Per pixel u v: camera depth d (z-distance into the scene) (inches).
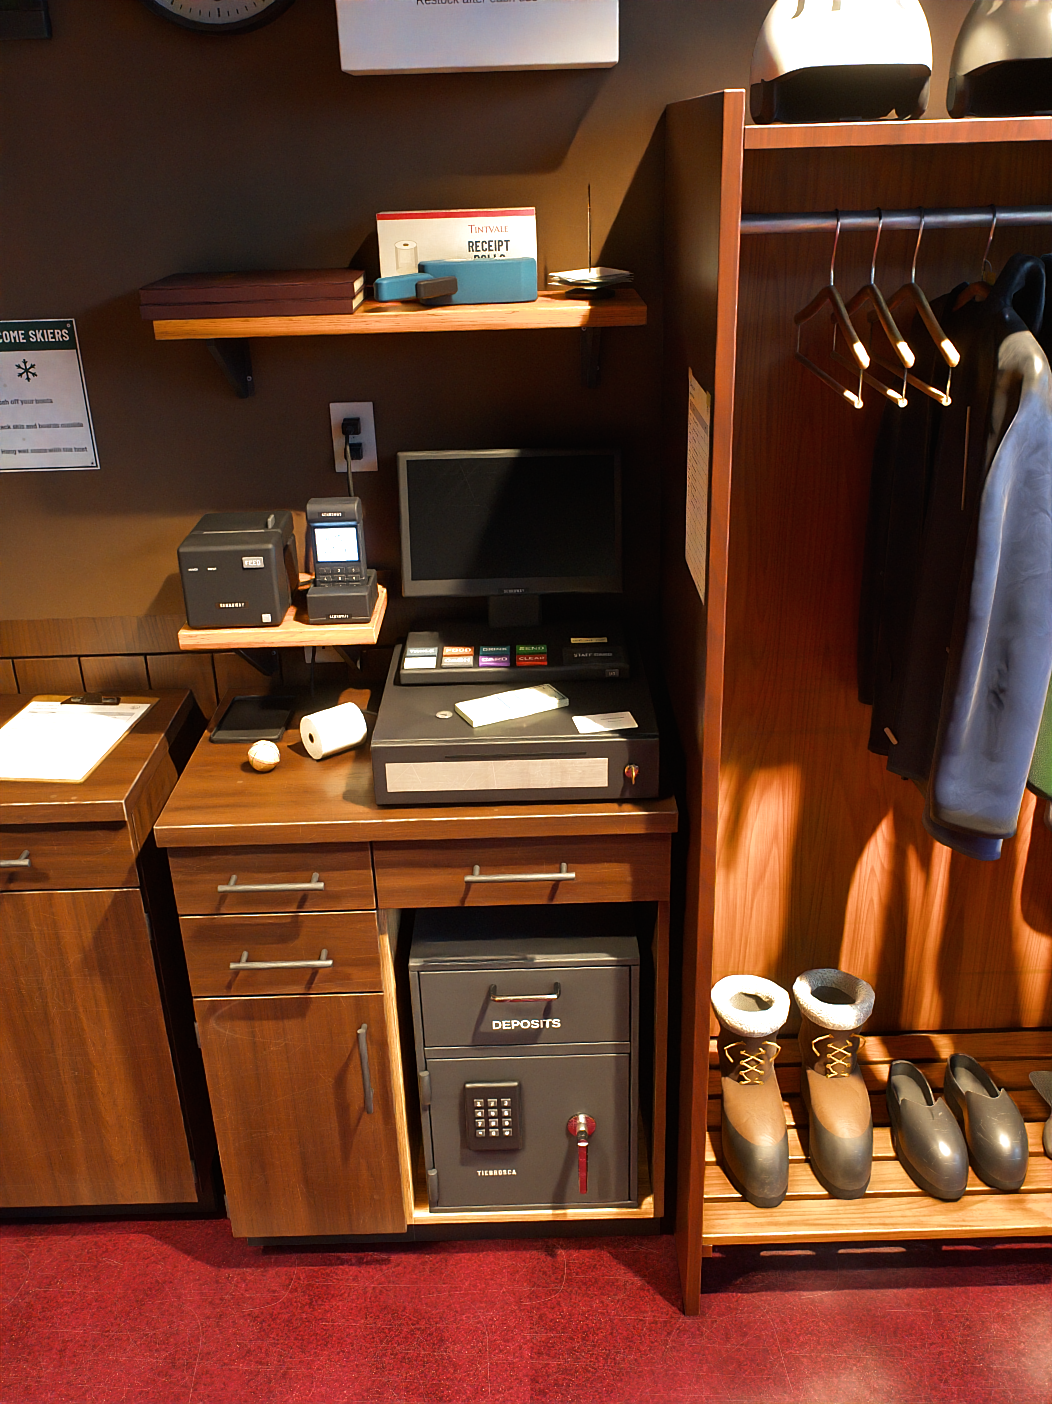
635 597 85.77
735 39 71.88
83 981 79.39
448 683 76.64
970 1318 81.57
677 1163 84.42
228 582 73.80
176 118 73.28
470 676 76.33
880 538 80.11
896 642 78.87
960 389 65.75
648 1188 86.34
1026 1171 82.88
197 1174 87.18
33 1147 84.98
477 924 80.06
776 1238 79.99
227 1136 80.57
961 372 65.41
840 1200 82.17
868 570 81.61
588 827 70.50
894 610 78.45
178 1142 84.93
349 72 69.14
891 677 79.71
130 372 79.24
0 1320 83.51
